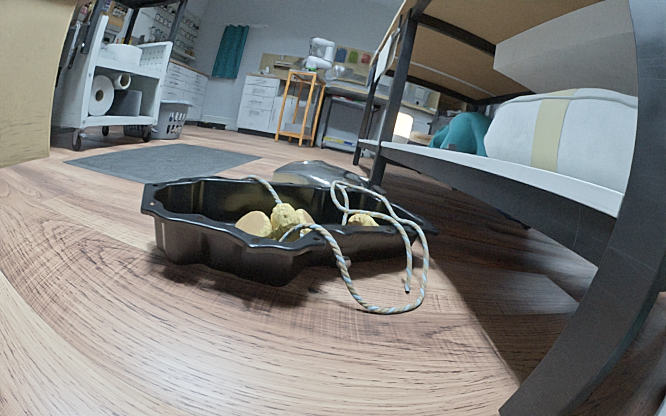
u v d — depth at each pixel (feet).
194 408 0.411
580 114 0.761
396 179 5.990
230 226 0.856
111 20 4.618
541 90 2.915
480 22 2.520
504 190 0.823
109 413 0.269
